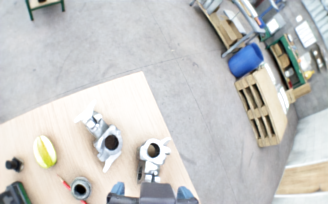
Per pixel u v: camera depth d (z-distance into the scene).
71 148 0.436
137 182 0.460
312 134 2.646
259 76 2.058
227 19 2.292
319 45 2.536
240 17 3.828
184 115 1.715
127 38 1.718
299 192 1.635
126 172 0.493
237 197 1.678
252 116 2.197
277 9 3.267
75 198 0.356
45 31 1.271
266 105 1.925
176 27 2.180
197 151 1.637
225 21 2.226
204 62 2.184
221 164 1.729
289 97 2.856
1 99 0.868
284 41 3.318
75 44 1.402
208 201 1.484
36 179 0.341
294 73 3.731
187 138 1.635
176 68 1.892
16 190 0.256
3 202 0.179
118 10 1.808
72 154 0.432
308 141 2.586
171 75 1.819
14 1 1.118
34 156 0.363
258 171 2.028
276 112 2.025
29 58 1.116
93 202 0.407
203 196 1.481
